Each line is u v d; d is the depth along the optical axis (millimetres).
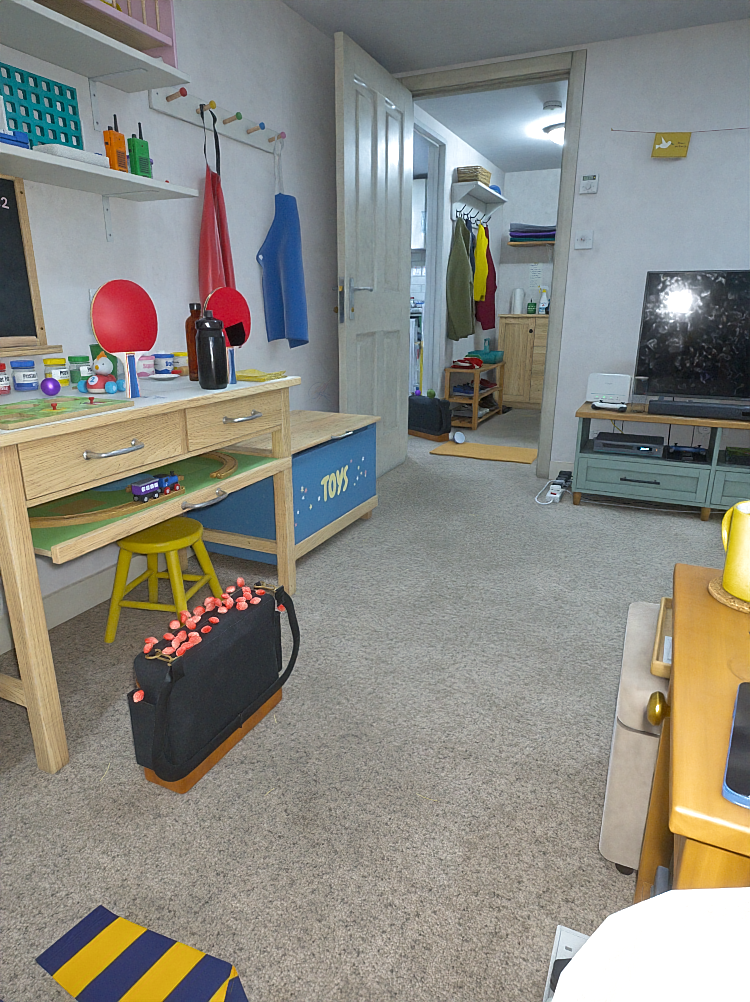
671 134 2839
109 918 988
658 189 2934
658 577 2241
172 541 1717
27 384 1558
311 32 2718
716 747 462
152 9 1737
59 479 1214
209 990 884
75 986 890
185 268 2211
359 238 2917
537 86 3472
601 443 2956
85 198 1811
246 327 1727
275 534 2183
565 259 3166
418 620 1930
